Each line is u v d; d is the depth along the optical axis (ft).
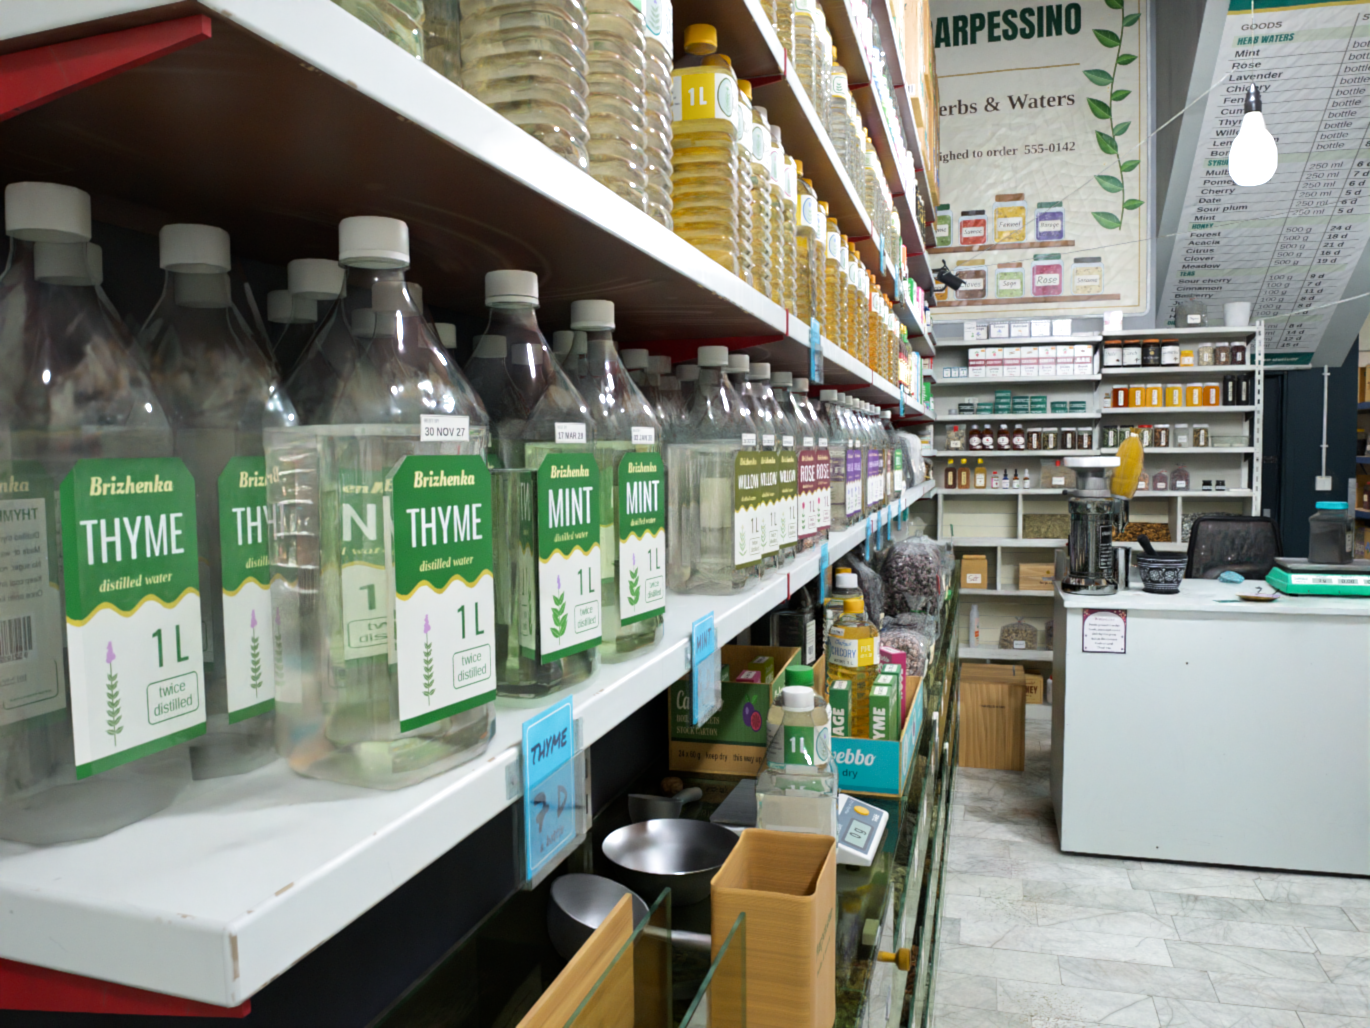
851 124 6.474
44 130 1.370
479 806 1.591
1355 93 14.317
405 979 3.163
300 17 1.149
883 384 7.856
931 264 18.961
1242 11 13.463
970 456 19.011
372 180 1.678
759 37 3.588
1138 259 17.909
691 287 2.839
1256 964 9.297
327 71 1.204
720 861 3.909
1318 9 13.250
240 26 1.061
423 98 1.409
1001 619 19.045
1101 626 11.657
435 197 1.799
